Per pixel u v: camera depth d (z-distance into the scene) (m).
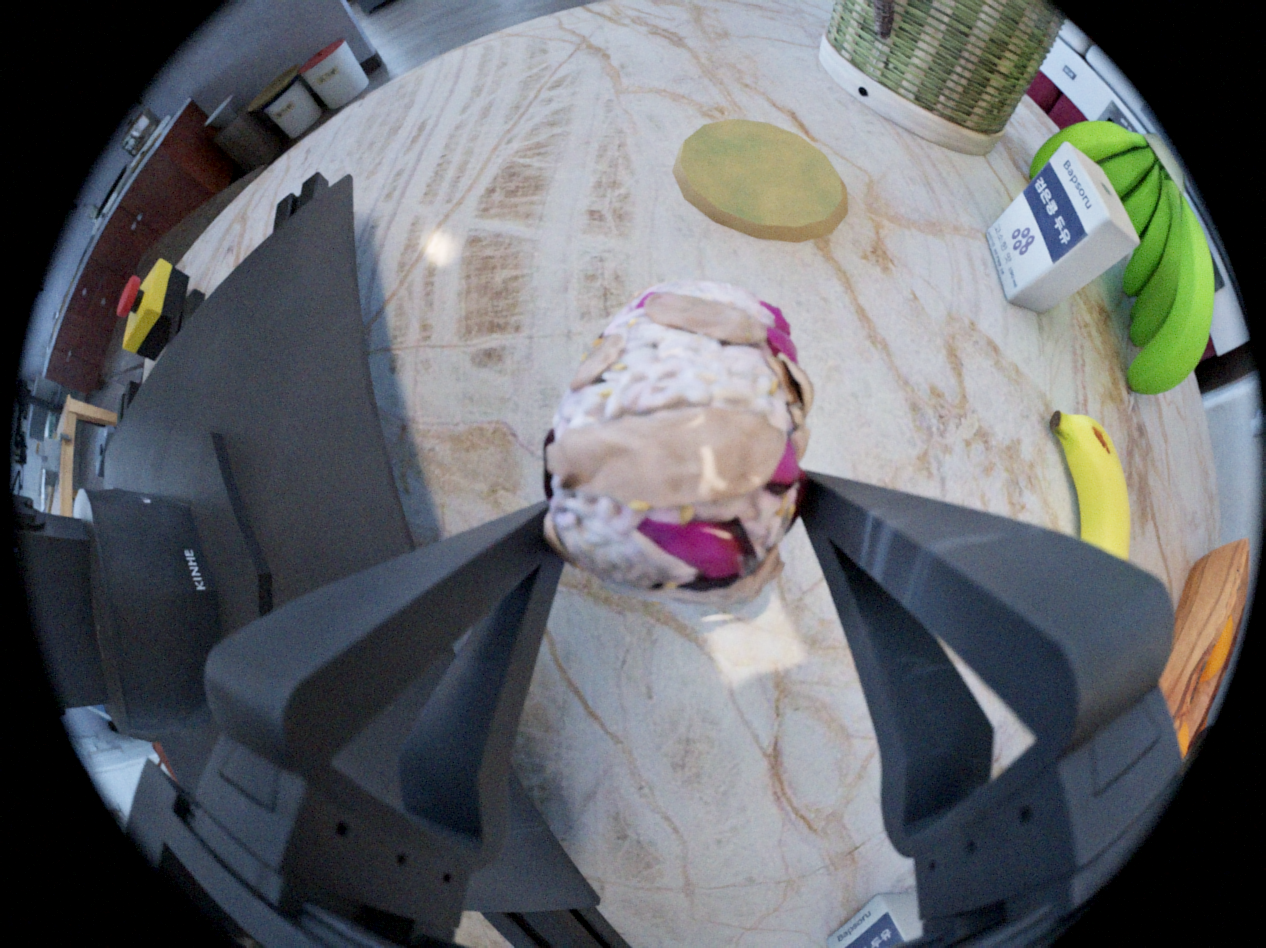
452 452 0.194
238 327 0.166
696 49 0.224
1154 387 0.137
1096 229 0.093
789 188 0.192
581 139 0.214
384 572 0.057
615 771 0.171
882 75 0.175
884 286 0.190
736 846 0.161
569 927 0.127
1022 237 0.154
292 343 0.159
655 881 0.160
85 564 0.066
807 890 0.152
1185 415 0.158
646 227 0.202
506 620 0.076
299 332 0.159
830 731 0.167
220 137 0.910
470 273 0.206
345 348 0.155
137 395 0.176
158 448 0.154
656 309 0.080
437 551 0.066
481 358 0.199
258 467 0.153
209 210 0.724
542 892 0.122
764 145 0.197
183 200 0.948
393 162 0.226
